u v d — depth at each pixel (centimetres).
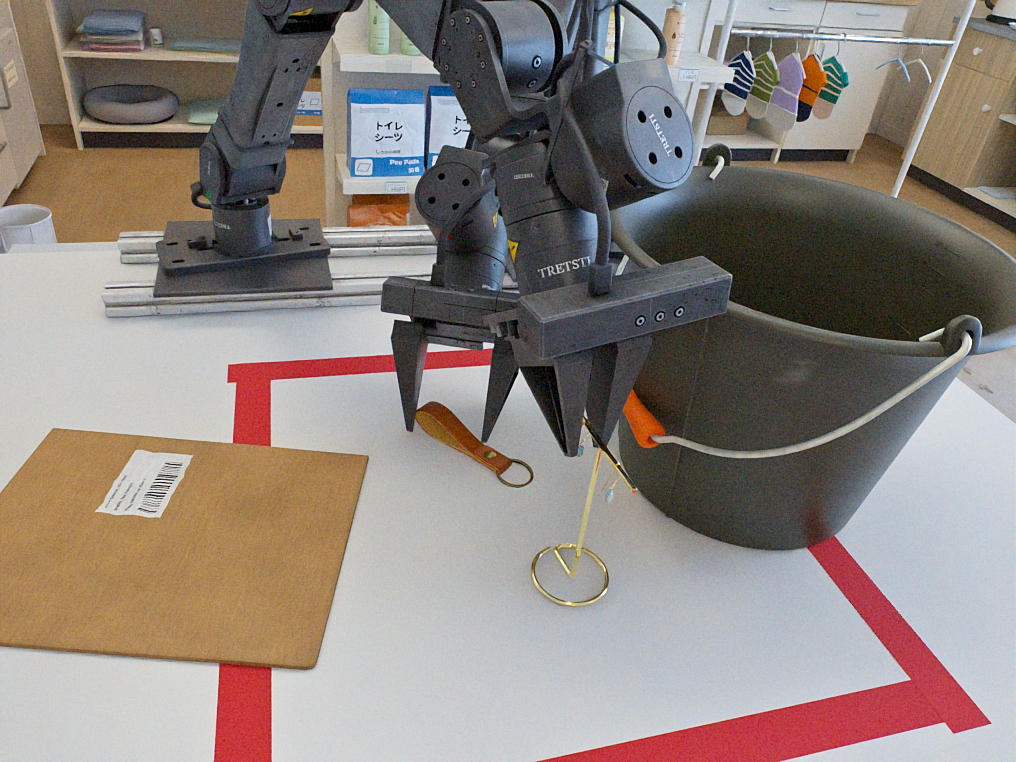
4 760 44.5
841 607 59.8
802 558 63.8
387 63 197.7
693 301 43.9
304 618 53.9
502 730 48.8
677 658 54.5
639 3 229.1
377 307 91.2
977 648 57.8
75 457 65.0
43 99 356.6
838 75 256.1
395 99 208.3
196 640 51.6
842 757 49.5
